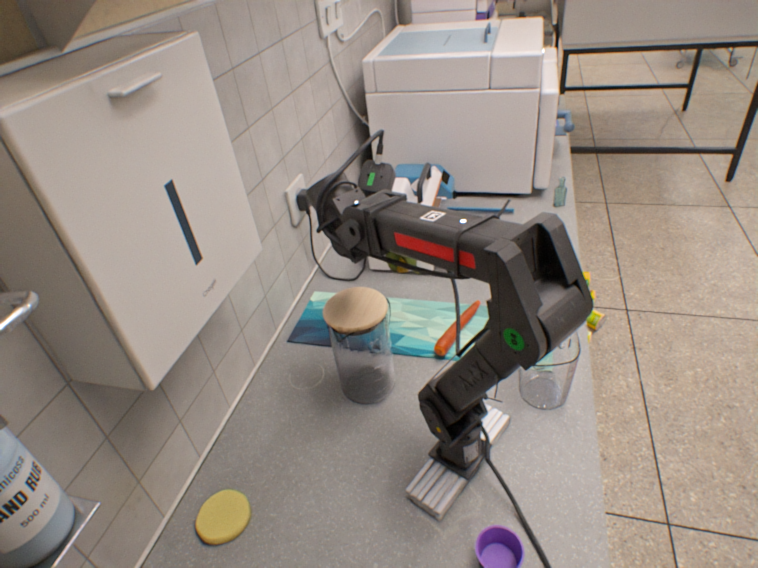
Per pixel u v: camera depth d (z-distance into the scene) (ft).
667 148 10.037
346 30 4.270
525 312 1.406
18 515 1.376
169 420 2.378
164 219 1.722
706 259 8.219
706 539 4.812
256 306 3.107
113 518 2.076
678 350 6.731
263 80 2.998
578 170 11.200
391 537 2.228
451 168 4.502
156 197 1.677
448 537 2.203
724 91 14.148
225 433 2.776
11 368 1.606
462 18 5.178
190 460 2.560
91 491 1.954
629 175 10.774
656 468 5.436
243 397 2.973
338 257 4.070
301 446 2.658
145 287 1.656
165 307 1.758
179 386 2.433
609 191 10.314
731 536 4.812
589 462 2.418
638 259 8.403
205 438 2.675
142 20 2.003
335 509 2.359
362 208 1.949
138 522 2.222
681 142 11.807
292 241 3.537
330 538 2.252
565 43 9.293
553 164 5.022
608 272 8.208
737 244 8.456
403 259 2.792
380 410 2.794
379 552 2.182
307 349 3.246
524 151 4.242
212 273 2.016
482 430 2.425
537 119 4.240
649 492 5.232
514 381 2.862
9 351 1.595
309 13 3.546
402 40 4.545
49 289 1.521
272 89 3.111
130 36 1.865
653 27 8.806
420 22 5.312
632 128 12.743
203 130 1.895
